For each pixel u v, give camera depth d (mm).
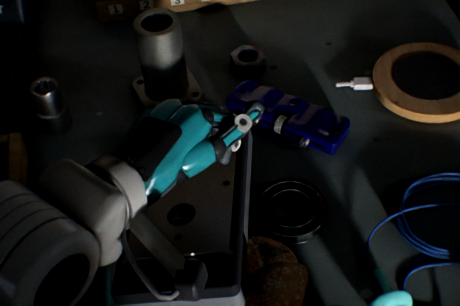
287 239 514
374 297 486
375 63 657
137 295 428
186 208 474
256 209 530
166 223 463
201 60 675
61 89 658
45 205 347
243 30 704
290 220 536
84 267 346
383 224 529
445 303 480
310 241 522
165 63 591
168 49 582
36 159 597
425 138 587
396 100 606
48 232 327
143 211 389
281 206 546
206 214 461
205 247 441
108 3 710
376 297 486
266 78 651
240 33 701
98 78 666
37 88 601
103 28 720
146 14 590
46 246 320
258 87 622
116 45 699
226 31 704
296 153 584
